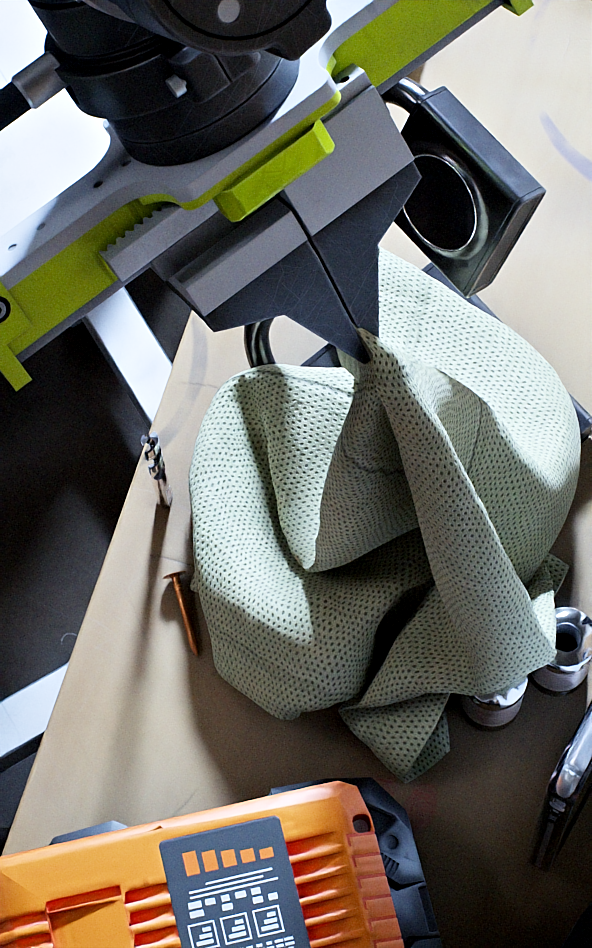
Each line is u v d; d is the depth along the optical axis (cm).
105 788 88.9
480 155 78.4
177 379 93.9
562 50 98.0
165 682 90.1
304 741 89.2
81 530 186.6
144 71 63.4
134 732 89.5
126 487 187.6
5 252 67.3
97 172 68.0
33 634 184.0
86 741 89.4
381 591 85.9
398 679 85.6
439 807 88.3
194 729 89.5
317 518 88.8
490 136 79.1
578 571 91.0
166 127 65.3
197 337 94.5
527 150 96.6
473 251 80.3
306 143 66.1
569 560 91.1
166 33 56.7
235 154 65.5
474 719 88.0
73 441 188.9
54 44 66.3
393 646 86.4
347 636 85.5
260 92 65.4
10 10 106.7
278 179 66.2
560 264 95.0
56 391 190.3
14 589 185.2
